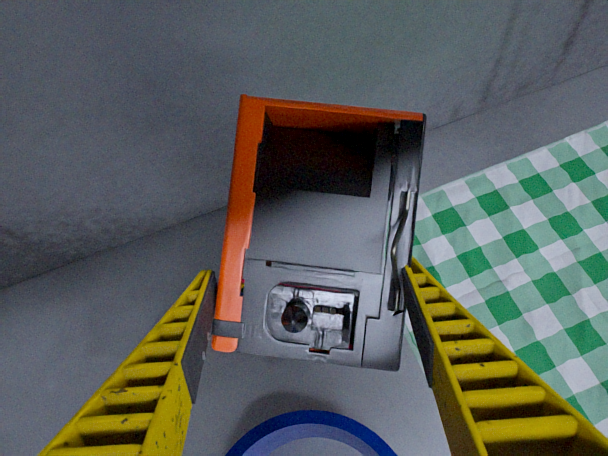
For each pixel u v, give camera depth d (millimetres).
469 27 354
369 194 171
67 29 247
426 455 320
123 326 383
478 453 97
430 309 144
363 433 289
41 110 280
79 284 404
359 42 327
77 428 114
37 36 244
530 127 440
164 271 403
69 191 342
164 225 418
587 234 384
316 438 331
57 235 376
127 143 325
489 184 414
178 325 147
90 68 270
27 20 236
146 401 123
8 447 346
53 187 333
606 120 436
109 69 275
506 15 358
